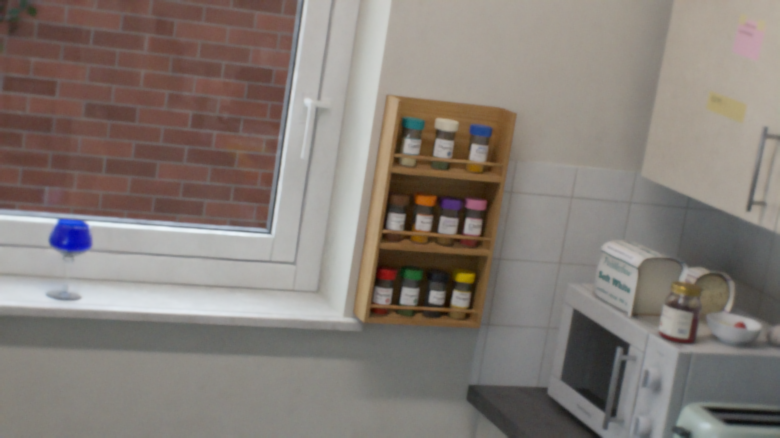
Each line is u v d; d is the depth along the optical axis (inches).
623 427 111.68
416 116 116.92
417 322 118.32
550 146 122.08
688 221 128.39
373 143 116.37
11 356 110.06
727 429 98.69
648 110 124.61
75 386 112.39
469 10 116.59
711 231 129.50
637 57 123.01
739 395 108.04
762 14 108.45
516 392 124.38
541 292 124.80
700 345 107.46
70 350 111.57
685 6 118.42
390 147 113.96
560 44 120.17
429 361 122.85
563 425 117.56
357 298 118.37
